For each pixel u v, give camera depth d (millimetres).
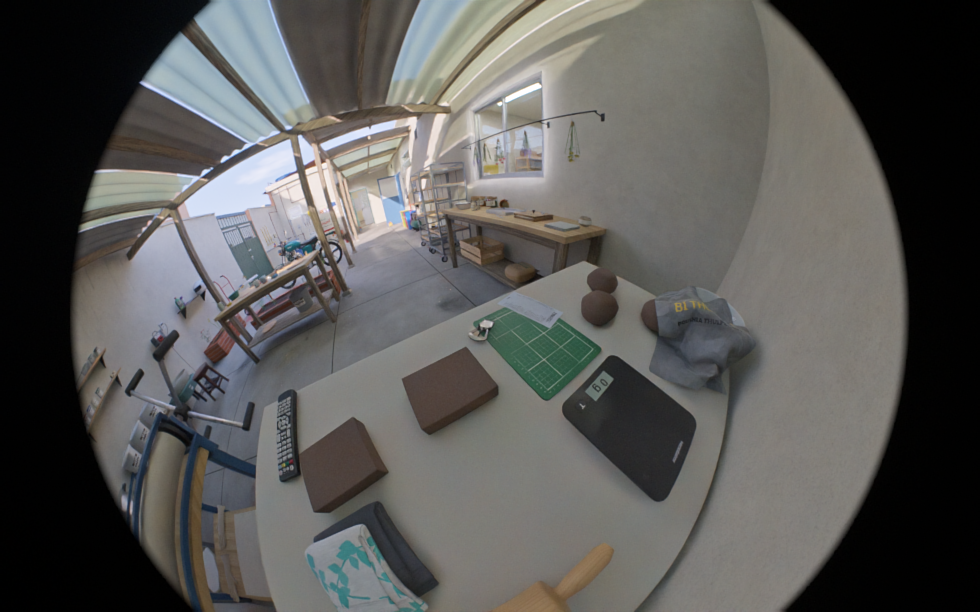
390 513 139
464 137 1816
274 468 133
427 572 78
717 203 427
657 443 166
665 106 357
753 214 266
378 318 1756
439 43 537
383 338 1521
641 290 501
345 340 1512
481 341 382
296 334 1607
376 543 95
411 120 2764
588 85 573
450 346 375
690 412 193
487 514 148
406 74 855
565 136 951
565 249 958
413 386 266
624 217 950
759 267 215
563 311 441
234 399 774
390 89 1018
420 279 2359
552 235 943
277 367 1194
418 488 172
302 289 1637
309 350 1402
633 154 680
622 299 467
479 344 375
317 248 5465
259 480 102
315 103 682
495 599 58
